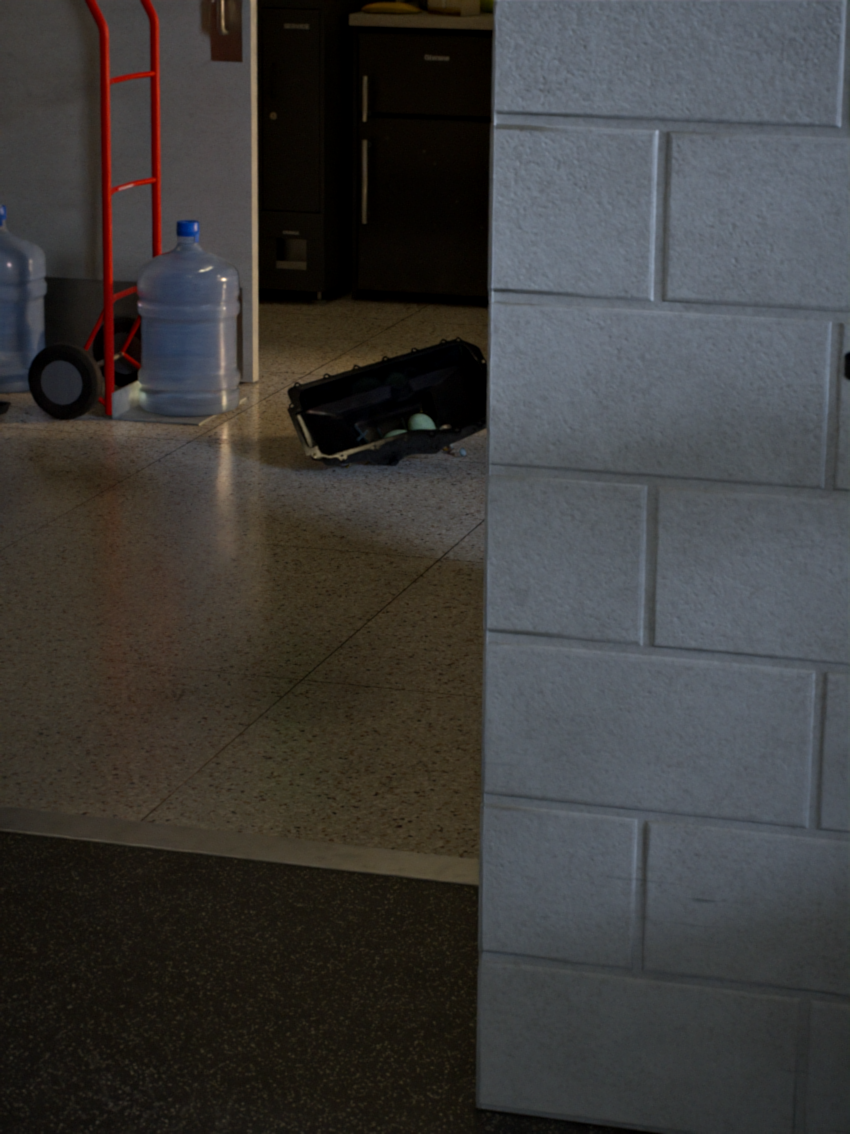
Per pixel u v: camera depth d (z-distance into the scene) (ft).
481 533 20.798
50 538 20.541
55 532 20.709
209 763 15.799
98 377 24.243
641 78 10.439
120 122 25.669
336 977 12.952
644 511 10.846
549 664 11.100
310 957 13.172
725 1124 11.369
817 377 10.529
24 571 19.662
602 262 10.651
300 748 16.063
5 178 26.109
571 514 10.926
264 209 29.823
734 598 10.822
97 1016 12.513
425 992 12.799
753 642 10.844
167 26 25.326
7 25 25.740
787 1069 11.237
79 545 20.357
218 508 21.453
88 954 13.181
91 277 26.114
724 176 10.445
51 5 25.578
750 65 10.317
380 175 29.842
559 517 10.943
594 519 10.905
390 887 14.027
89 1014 12.533
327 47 29.303
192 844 14.539
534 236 10.699
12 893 13.903
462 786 15.471
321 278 29.823
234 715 16.628
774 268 10.476
